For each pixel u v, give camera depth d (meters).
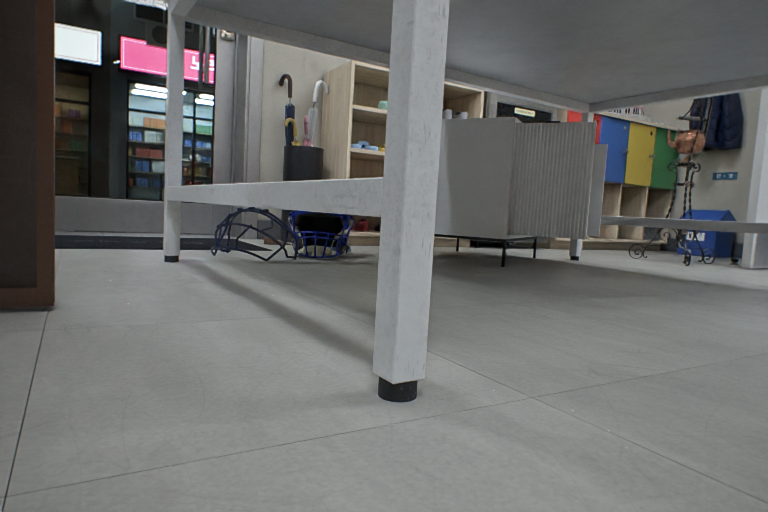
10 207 0.764
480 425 0.468
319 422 0.454
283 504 0.327
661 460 0.419
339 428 0.444
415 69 0.479
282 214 2.644
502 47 1.704
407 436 0.436
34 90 0.776
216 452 0.390
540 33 1.555
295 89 2.740
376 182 0.528
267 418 0.457
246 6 1.475
